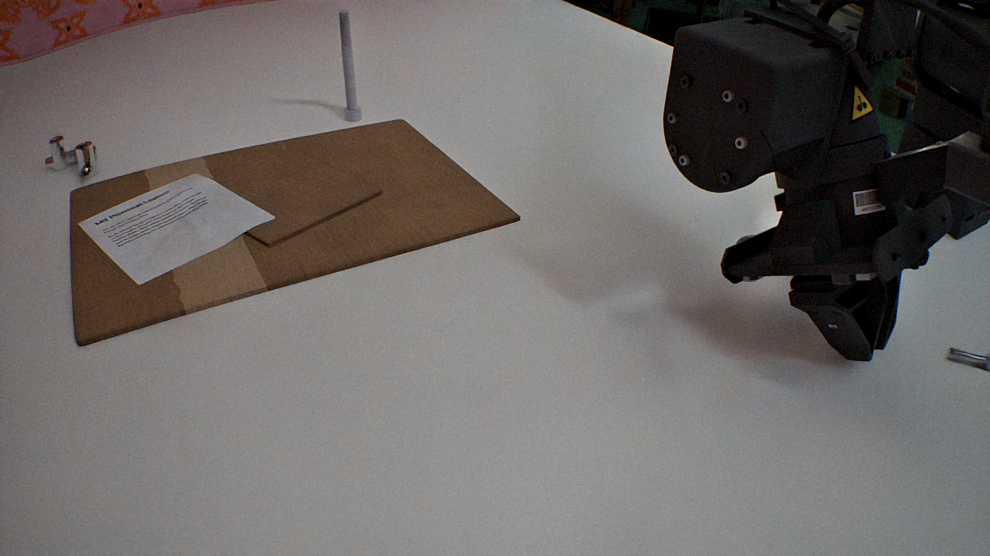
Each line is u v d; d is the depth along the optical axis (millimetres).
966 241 481
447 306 388
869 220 316
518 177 532
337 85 696
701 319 387
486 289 403
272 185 490
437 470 291
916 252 305
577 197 507
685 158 311
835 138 312
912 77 2838
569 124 629
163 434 300
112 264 404
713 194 519
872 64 273
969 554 247
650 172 548
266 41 828
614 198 508
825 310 327
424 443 303
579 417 319
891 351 367
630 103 683
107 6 890
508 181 526
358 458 294
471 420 315
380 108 645
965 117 441
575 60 800
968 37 234
